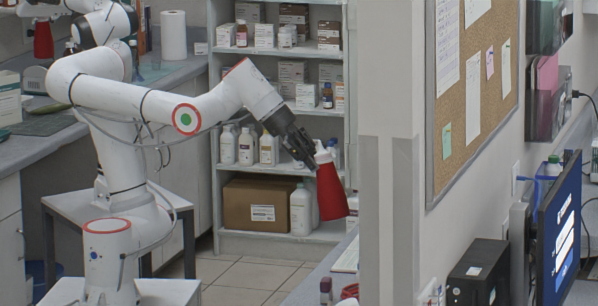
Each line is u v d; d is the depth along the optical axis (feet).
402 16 10.238
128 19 15.965
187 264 16.795
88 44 15.794
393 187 10.503
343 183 22.748
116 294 12.135
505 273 12.231
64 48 21.946
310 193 22.129
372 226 10.602
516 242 12.472
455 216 11.761
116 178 12.478
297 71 22.269
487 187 12.854
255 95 11.703
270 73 22.695
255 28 21.774
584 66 17.769
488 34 12.399
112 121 12.457
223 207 22.539
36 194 19.816
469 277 11.515
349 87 12.701
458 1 11.313
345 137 12.775
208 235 23.370
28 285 18.439
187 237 16.725
